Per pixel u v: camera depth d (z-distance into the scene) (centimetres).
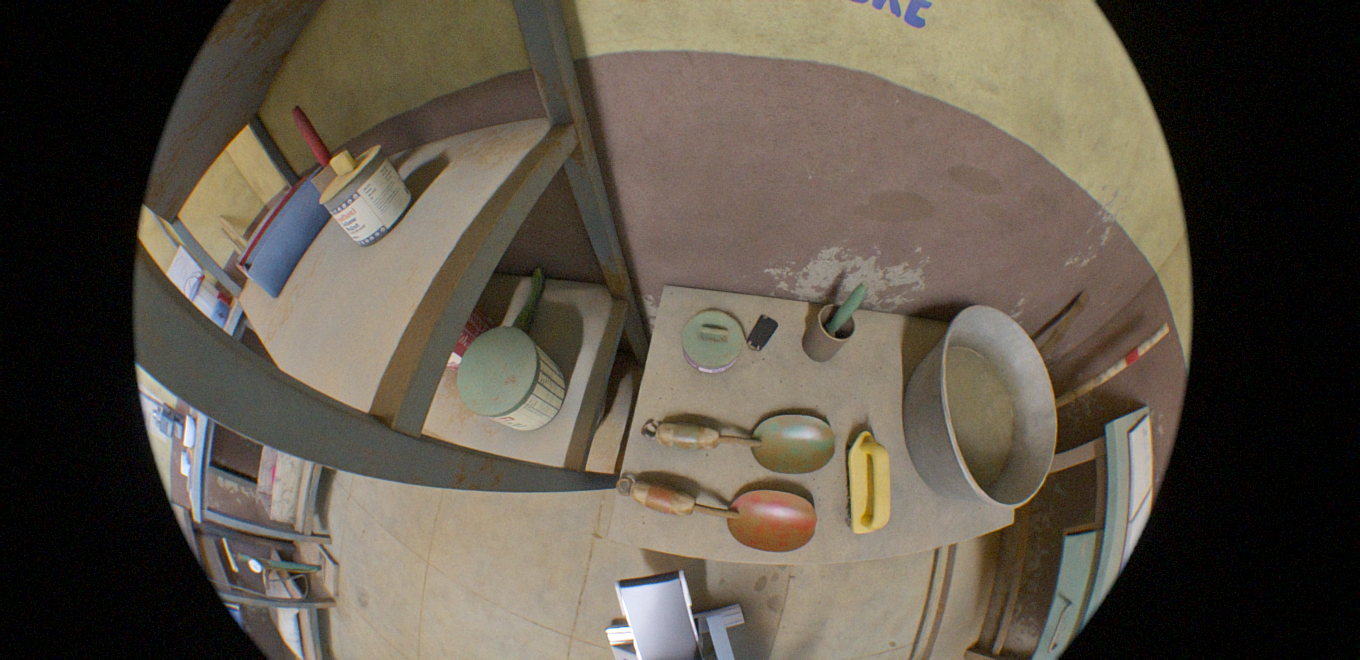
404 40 21.9
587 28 23.7
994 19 8.6
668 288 61.3
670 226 48.4
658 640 45.2
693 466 43.2
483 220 22.5
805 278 52.1
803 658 46.9
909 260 41.5
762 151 33.8
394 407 14.1
